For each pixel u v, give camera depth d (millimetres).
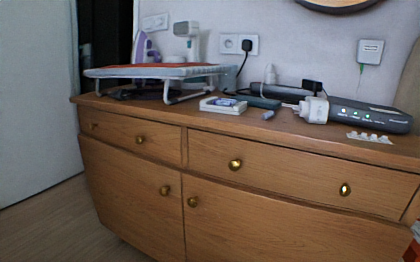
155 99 653
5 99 1099
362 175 354
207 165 539
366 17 551
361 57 578
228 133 484
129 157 658
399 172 316
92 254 944
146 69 527
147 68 530
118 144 700
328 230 403
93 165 806
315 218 413
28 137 1258
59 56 1352
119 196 769
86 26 3457
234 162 467
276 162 447
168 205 633
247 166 484
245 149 475
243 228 519
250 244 524
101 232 1115
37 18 1159
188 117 490
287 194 454
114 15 3091
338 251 401
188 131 537
